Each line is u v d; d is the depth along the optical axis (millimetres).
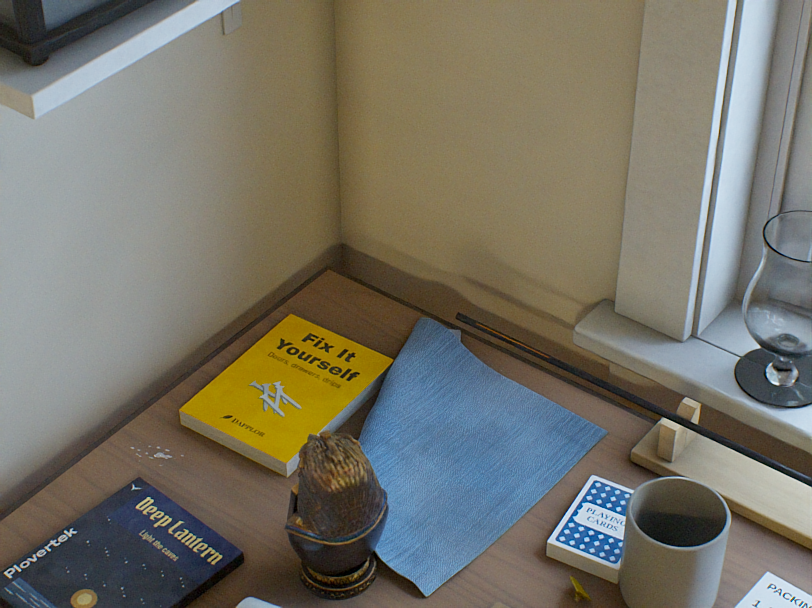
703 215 1510
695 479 1478
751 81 1461
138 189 1545
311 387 1569
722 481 1476
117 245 1552
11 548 1436
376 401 1557
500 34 1564
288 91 1676
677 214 1520
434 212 1748
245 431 1523
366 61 1695
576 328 1618
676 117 1463
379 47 1673
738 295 1648
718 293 1606
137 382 1660
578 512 1442
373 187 1788
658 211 1532
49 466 1598
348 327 1666
